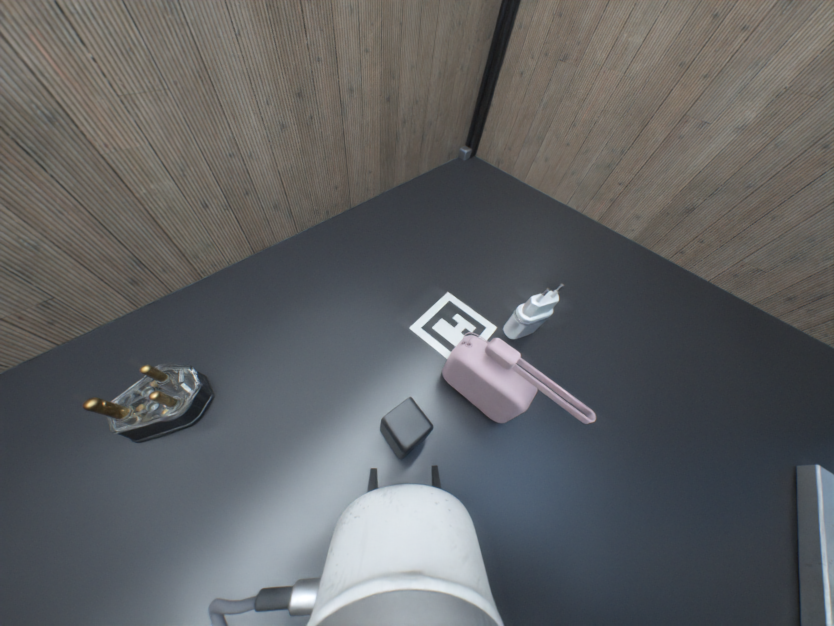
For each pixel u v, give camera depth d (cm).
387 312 31.4
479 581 11.0
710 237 39.2
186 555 18.4
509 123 48.3
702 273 42.1
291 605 11.2
